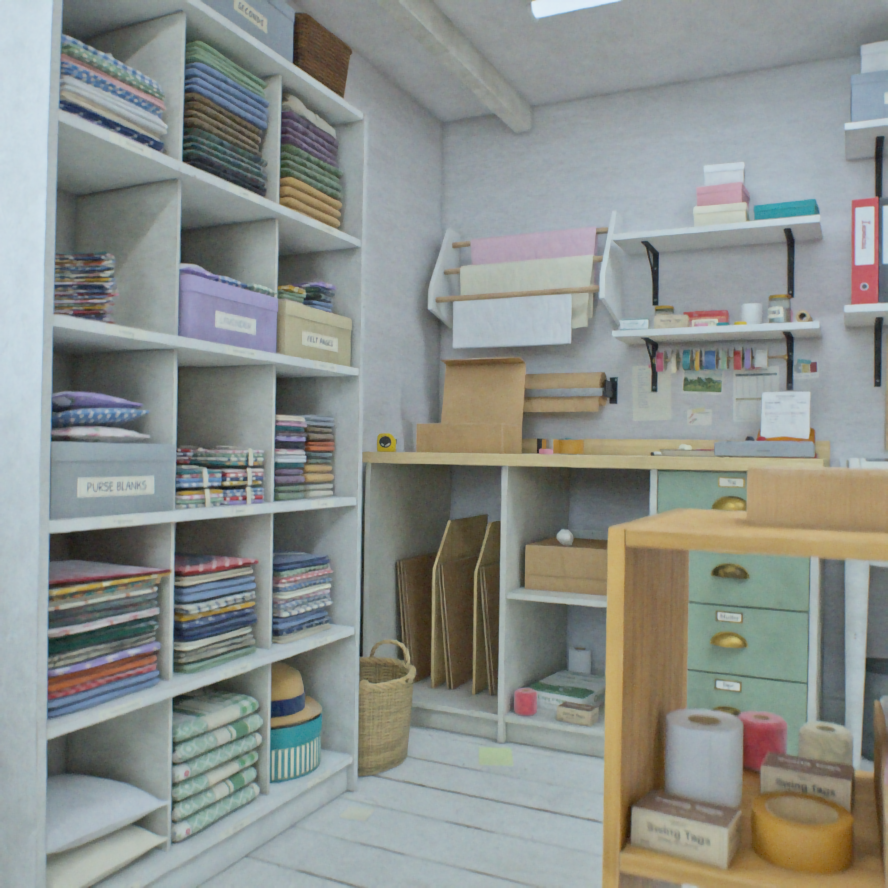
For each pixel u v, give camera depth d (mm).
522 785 2317
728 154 2996
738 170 2796
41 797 1378
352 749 2252
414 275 3277
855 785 1172
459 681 2977
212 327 1765
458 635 3006
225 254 2045
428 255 3381
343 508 2273
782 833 932
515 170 3347
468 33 2734
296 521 2338
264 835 1941
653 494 2453
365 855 1897
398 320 3167
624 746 979
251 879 1780
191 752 1738
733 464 2329
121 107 1555
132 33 1754
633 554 1005
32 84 1394
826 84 2858
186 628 1731
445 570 2965
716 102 3016
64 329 1437
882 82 2534
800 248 2890
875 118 2542
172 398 1691
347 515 2267
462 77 2845
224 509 1782
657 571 1129
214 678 1760
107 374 1770
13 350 1404
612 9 2567
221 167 1794
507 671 2669
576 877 1812
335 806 2160
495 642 2917
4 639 1406
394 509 3013
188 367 2090
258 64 1938
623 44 2788
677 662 1266
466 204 3437
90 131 1457
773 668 2305
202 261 2075
